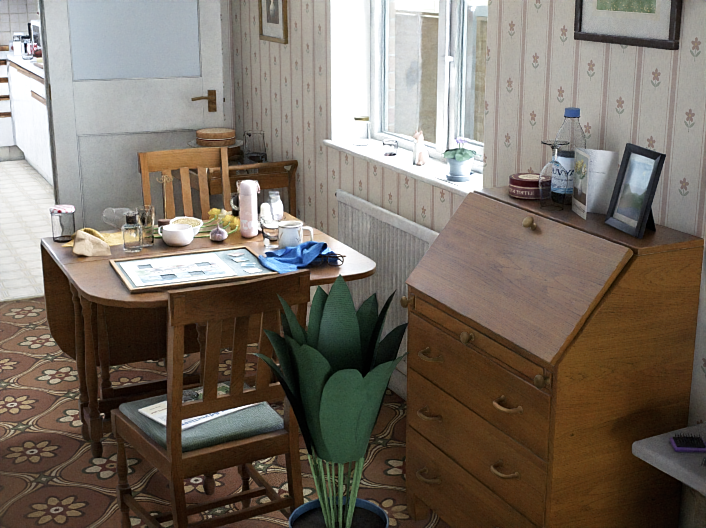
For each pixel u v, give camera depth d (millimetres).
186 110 5423
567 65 3056
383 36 4512
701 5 2559
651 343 2619
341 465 1933
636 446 2429
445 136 4093
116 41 5250
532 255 2775
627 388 2622
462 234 3055
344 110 4586
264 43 5179
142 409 2995
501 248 2887
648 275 2560
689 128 2645
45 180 8417
